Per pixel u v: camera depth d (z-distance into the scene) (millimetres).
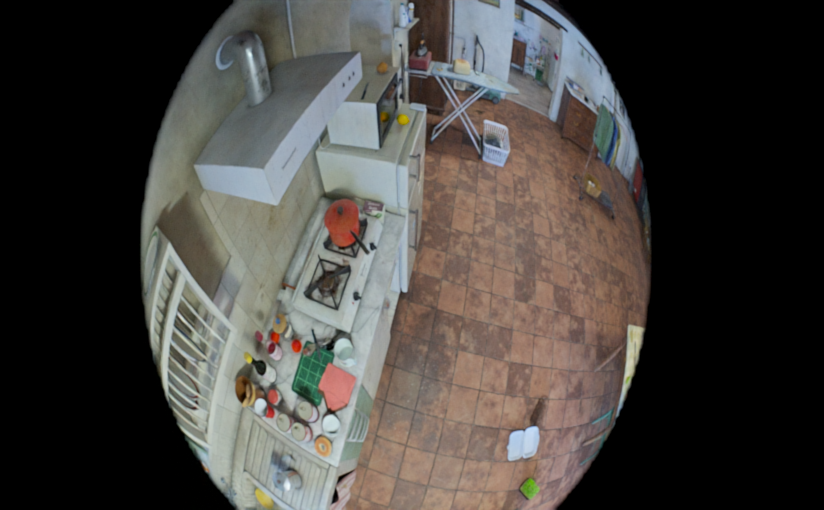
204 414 678
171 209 514
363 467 1603
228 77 637
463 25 3285
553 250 2451
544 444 1519
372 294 1326
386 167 1367
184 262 626
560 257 2404
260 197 590
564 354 1898
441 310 2219
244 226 976
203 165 571
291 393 1079
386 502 1447
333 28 1246
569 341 1953
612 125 1682
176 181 516
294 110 623
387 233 1502
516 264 2394
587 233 2553
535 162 3149
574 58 2546
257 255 1106
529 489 1248
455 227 2626
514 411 1735
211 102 595
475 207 2752
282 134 567
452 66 2693
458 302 2242
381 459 1638
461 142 3302
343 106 1222
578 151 3411
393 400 1870
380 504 1439
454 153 3186
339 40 1367
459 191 2862
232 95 703
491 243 2520
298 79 741
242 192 602
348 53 823
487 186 2900
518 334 2057
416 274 2390
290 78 760
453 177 2972
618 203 2852
